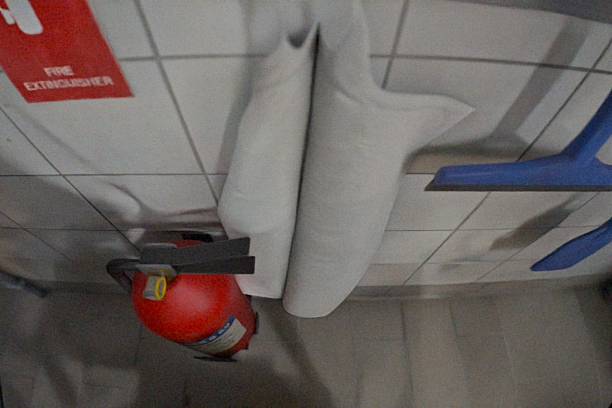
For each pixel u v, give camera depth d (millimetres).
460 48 261
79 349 854
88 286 880
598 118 237
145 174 415
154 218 518
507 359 849
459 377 829
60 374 812
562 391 791
